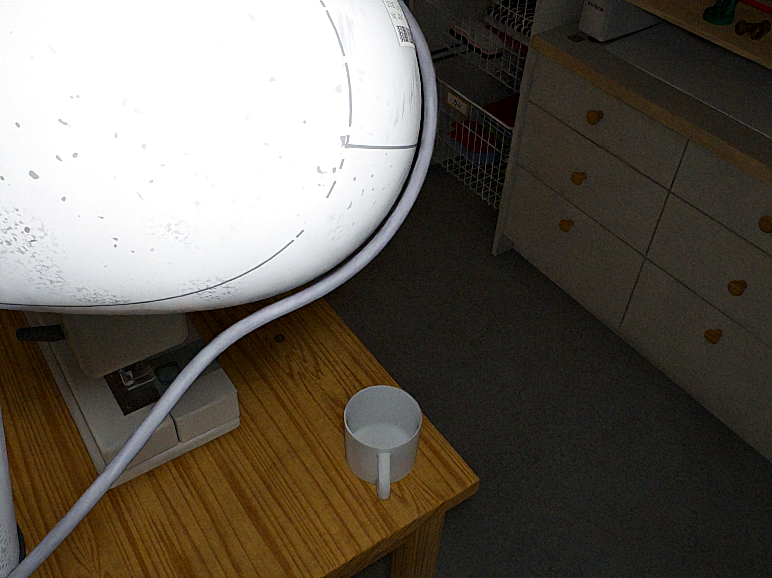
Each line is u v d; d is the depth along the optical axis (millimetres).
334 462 853
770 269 1501
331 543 782
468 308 2097
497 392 1882
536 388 1896
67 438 865
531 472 1716
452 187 2515
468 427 1801
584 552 1579
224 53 150
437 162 2381
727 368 1686
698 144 1503
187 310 197
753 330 1589
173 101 149
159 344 728
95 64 145
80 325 661
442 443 877
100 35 145
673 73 1643
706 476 1726
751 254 1525
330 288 222
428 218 2388
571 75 1754
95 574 750
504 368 1941
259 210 164
